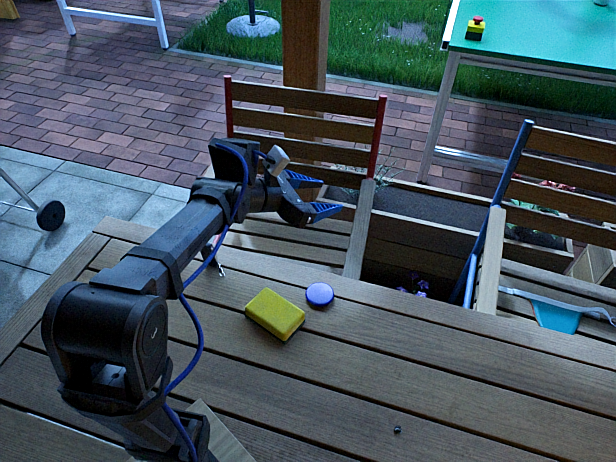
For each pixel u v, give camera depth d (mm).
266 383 783
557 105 2898
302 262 1373
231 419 738
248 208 647
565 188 1436
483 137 2682
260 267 968
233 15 3757
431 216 1608
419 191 1706
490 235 1166
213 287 928
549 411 759
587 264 1624
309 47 1334
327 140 2625
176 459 533
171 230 483
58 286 921
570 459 706
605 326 1233
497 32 1916
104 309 356
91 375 396
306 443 714
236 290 923
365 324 872
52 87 2997
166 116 2773
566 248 1488
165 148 2534
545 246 1515
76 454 695
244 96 1330
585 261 1646
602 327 1231
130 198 2229
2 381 776
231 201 590
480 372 806
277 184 709
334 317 882
